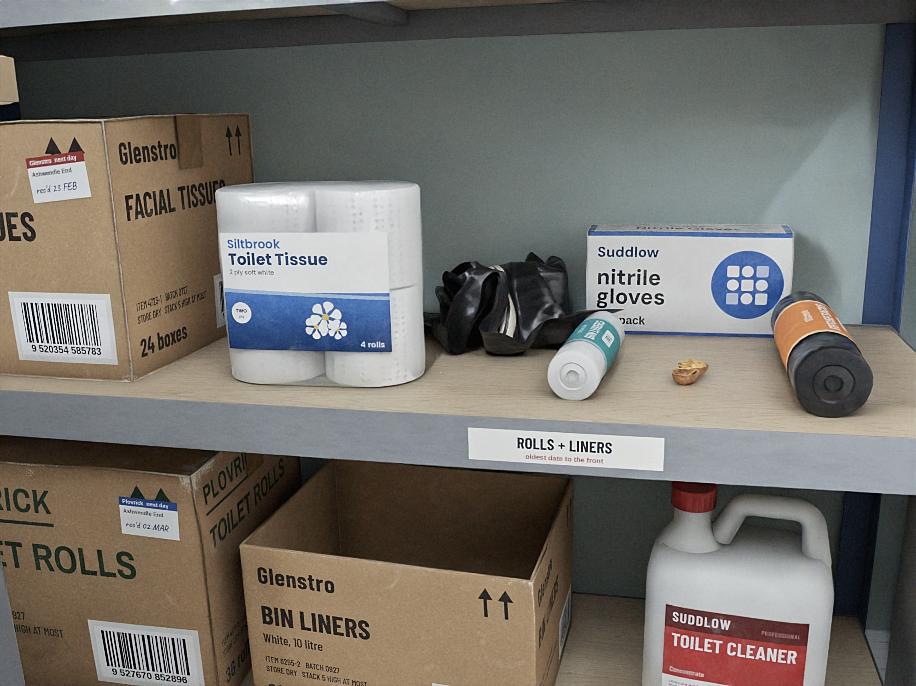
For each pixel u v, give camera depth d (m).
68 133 0.847
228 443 0.837
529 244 1.143
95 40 1.185
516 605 0.878
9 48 1.217
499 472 1.128
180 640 0.985
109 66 1.212
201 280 1.014
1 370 0.941
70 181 0.856
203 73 1.184
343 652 0.950
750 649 0.854
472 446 0.780
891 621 1.160
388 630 0.926
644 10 1.020
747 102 1.040
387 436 0.797
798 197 1.054
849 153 1.028
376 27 1.095
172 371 0.939
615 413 0.775
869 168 1.027
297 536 1.088
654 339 1.017
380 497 1.185
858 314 1.072
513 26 1.058
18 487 0.977
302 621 0.955
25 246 0.890
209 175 1.022
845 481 0.713
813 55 1.011
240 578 1.042
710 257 1.001
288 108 1.170
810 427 0.727
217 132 1.037
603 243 1.022
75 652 1.020
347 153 1.167
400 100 1.133
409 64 1.119
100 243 0.867
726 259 0.998
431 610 0.906
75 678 1.031
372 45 1.123
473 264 0.987
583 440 0.755
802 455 0.716
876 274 1.038
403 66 1.121
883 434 0.707
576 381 0.806
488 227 1.149
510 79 1.096
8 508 0.985
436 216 1.161
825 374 0.740
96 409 0.862
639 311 1.033
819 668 0.848
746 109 1.042
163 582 0.969
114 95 1.222
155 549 0.959
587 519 1.222
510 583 0.874
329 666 0.960
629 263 1.021
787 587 0.833
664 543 0.905
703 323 1.021
